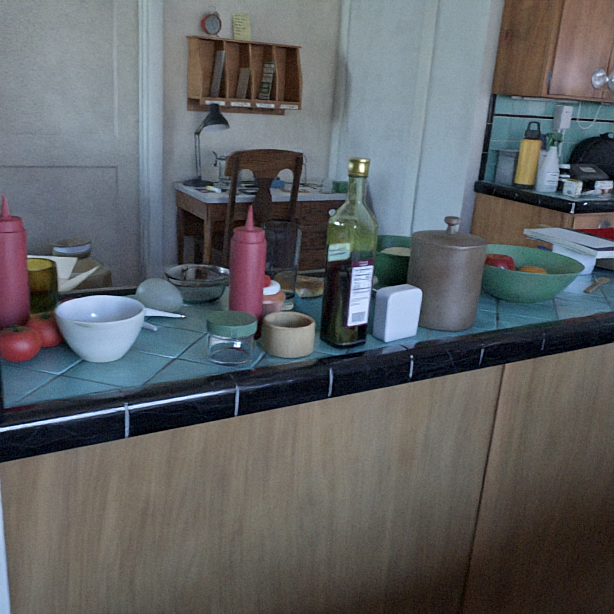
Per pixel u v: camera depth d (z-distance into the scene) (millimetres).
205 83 3627
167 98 3559
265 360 958
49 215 3533
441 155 3301
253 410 896
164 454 861
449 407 1108
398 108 3547
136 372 890
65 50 3334
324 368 939
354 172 953
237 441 913
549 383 1224
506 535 1304
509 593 1372
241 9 3612
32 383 838
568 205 2755
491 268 1261
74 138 3468
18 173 3397
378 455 1058
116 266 3794
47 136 3401
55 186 3504
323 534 1050
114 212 3698
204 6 3511
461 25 3101
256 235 975
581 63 2889
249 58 3565
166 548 908
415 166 3454
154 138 3573
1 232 934
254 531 977
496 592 1347
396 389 1034
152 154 3593
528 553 1362
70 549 835
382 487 1085
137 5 3425
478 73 3038
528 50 2882
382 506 1099
